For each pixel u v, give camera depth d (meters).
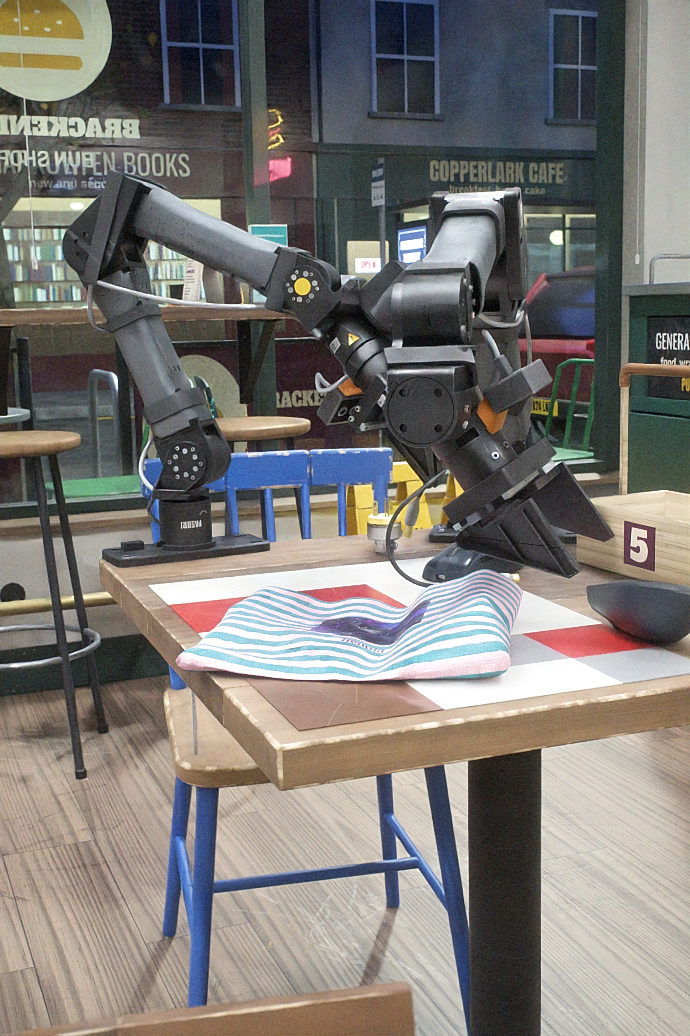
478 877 1.282
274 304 1.353
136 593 1.265
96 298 1.408
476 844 1.279
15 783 2.781
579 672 0.954
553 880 2.253
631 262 4.058
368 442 5.638
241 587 1.276
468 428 1.049
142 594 1.260
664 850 2.365
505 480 1.017
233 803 2.640
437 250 1.114
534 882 1.280
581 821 2.507
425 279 1.044
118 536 3.489
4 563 3.383
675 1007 1.838
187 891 1.813
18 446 2.684
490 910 1.278
